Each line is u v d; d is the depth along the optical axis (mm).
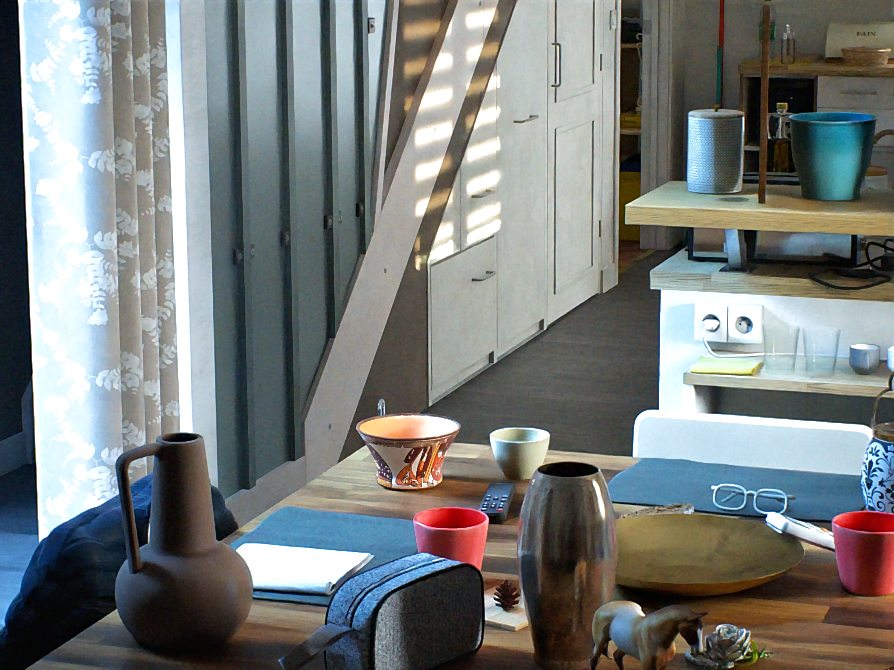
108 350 5052
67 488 5127
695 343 4810
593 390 7682
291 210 6240
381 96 6897
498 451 3655
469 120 7691
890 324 4663
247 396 6029
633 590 3097
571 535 2719
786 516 3439
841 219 4392
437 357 7506
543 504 2730
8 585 5590
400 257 7106
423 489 3614
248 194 5955
